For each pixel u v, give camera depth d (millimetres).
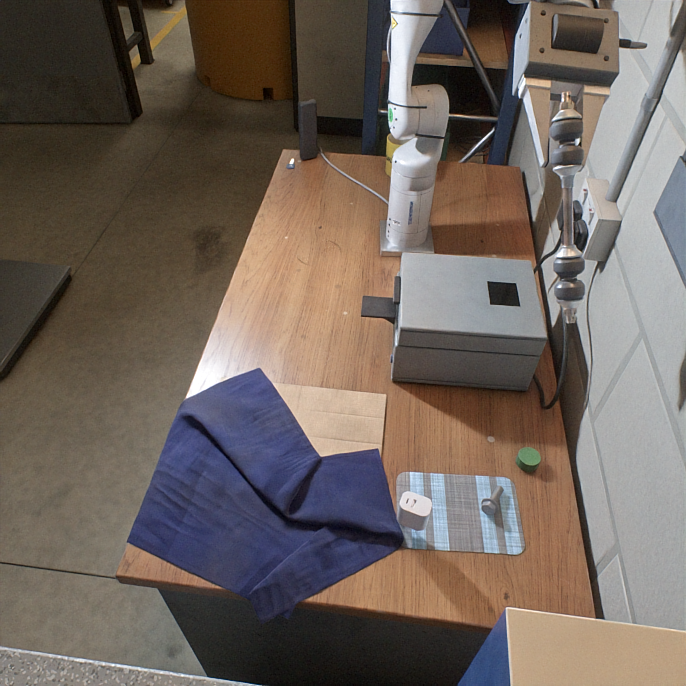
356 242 1317
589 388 918
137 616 1452
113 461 1758
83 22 2867
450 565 808
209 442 937
